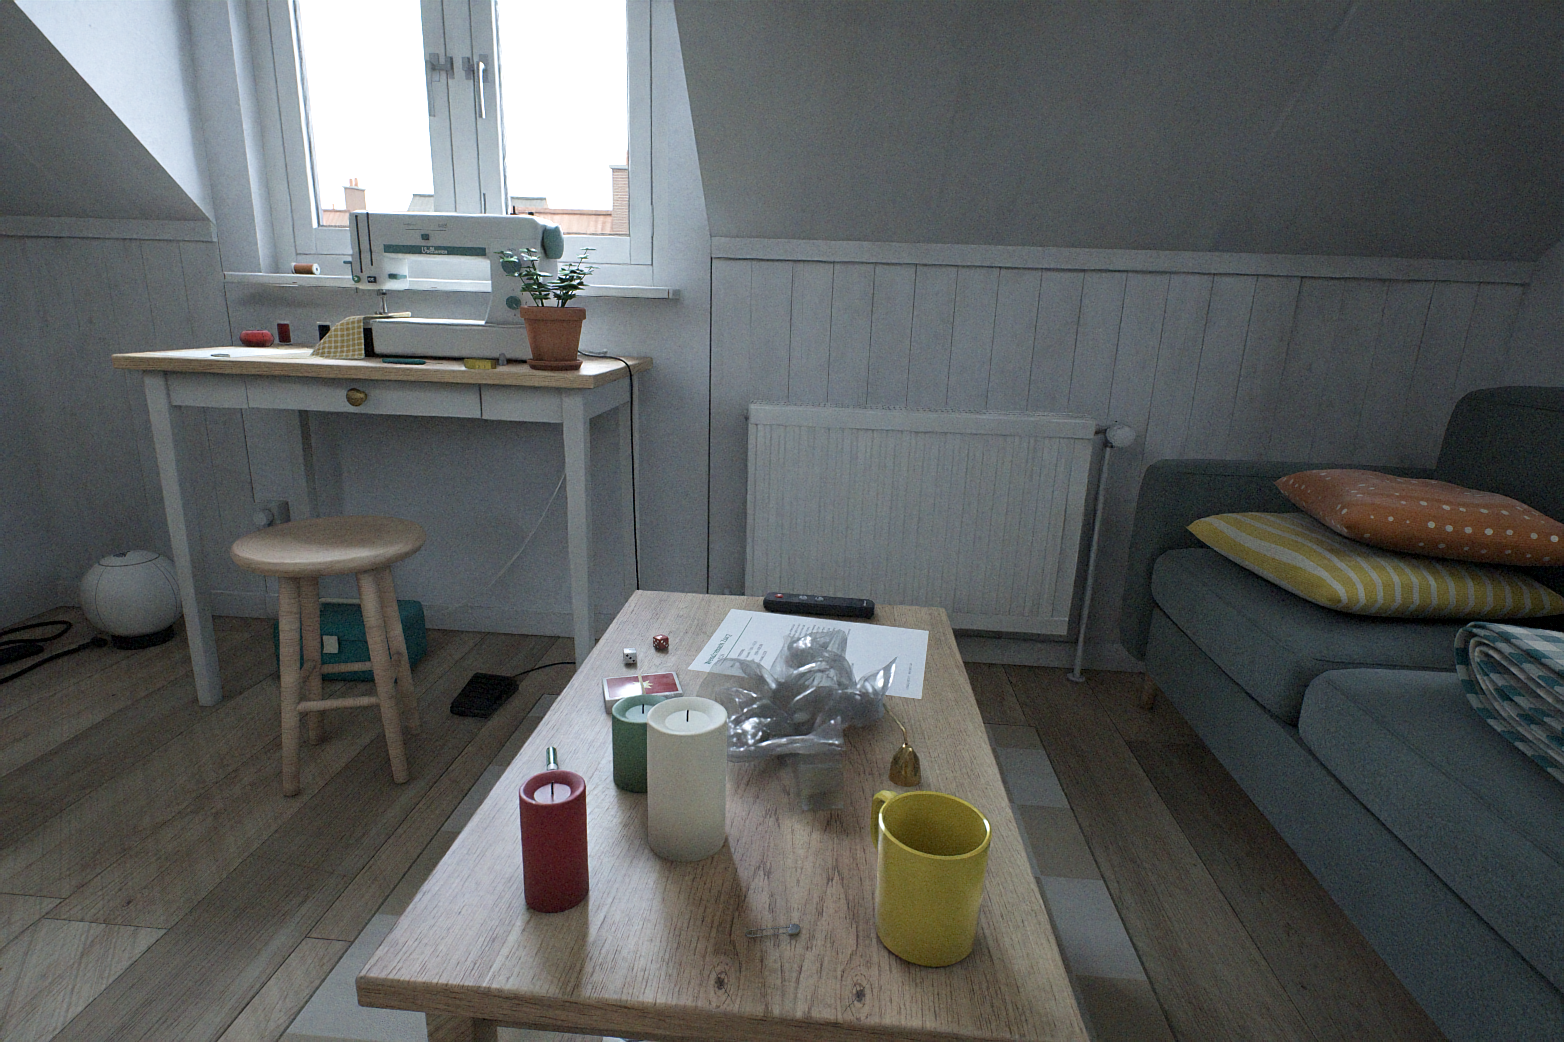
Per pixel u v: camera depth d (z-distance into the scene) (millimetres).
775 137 1626
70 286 2044
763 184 1738
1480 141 1521
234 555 1354
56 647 2017
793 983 575
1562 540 1180
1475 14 1313
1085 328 1892
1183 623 1516
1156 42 1394
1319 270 1810
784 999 562
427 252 1641
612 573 2137
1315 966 1161
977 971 591
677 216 1894
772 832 738
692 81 1526
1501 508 1224
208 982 1070
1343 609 1228
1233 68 1426
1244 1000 1099
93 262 2024
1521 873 770
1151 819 1485
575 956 592
